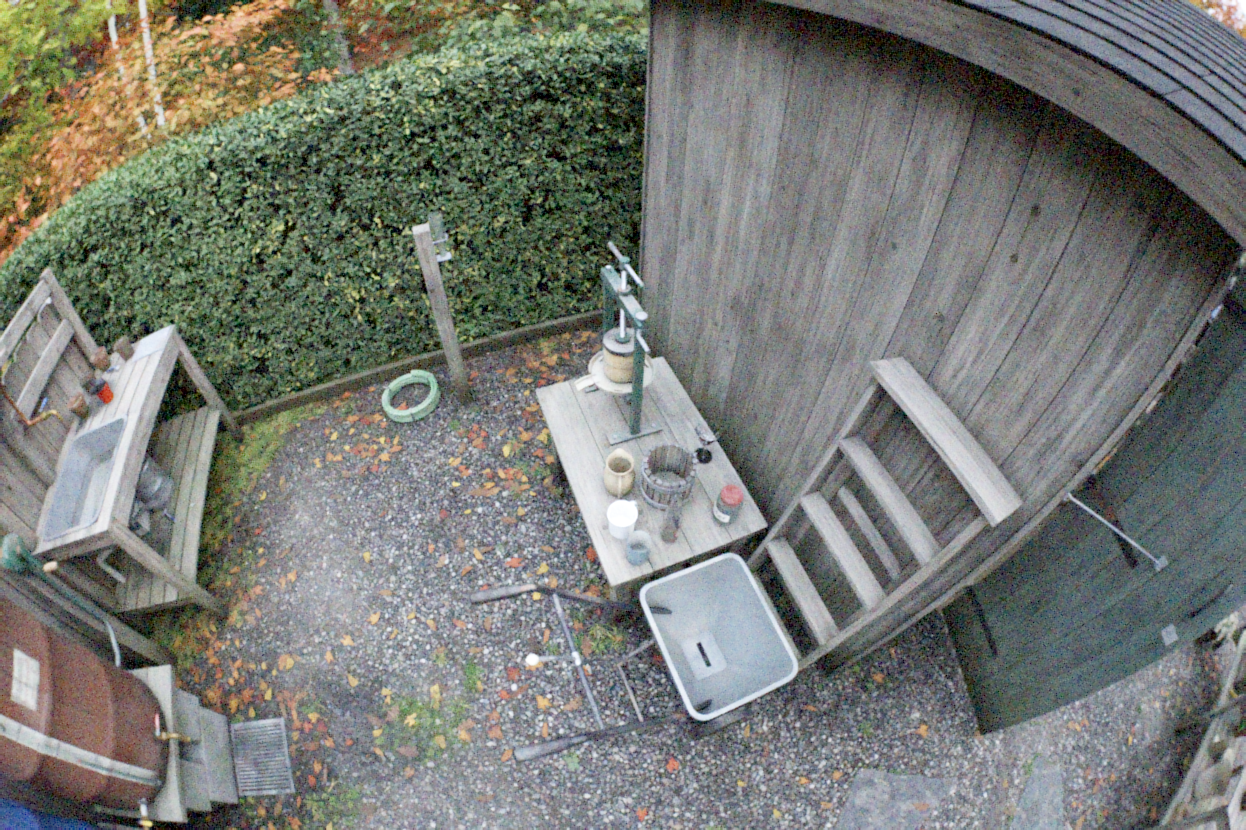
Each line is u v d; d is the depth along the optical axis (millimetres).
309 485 2260
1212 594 514
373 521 2141
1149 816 803
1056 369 658
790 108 1126
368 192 2065
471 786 1435
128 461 1336
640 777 1475
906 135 822
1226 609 452
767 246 1461
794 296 1410
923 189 839
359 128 1896
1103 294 522
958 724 1470
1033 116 527
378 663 1721
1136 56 264
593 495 1638
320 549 2037
